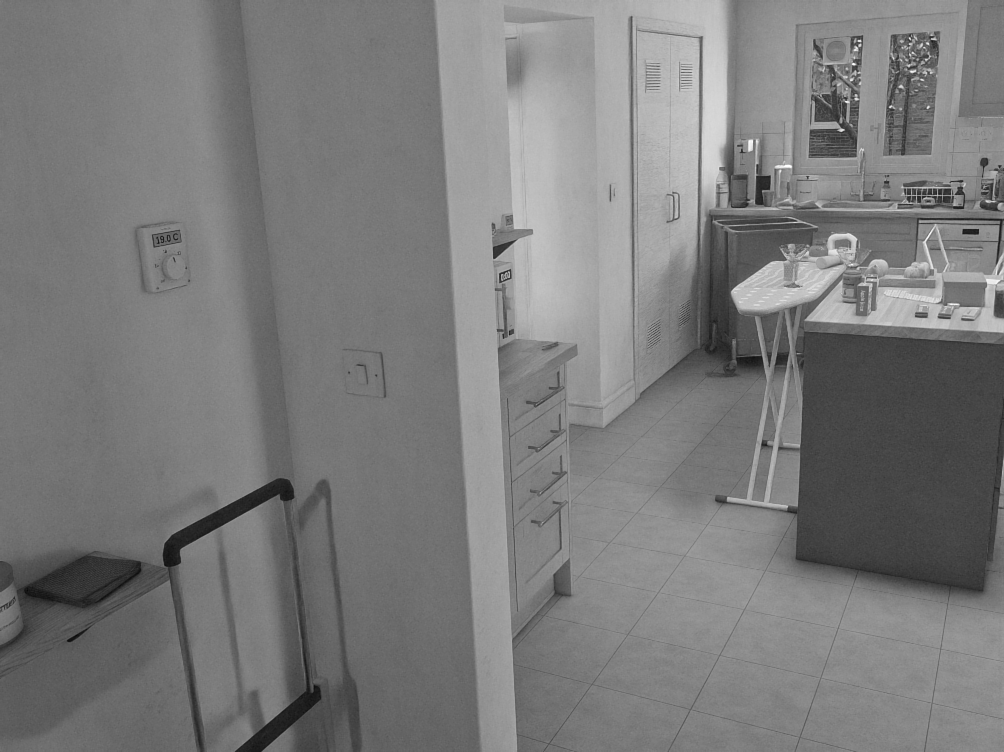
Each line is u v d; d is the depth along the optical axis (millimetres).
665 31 5327
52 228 1392
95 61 1431
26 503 1396
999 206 5678
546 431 3054
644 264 5424
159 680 1656
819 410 3342
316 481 1901
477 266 1698
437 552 1804
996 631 3010
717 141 6487
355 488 1858
